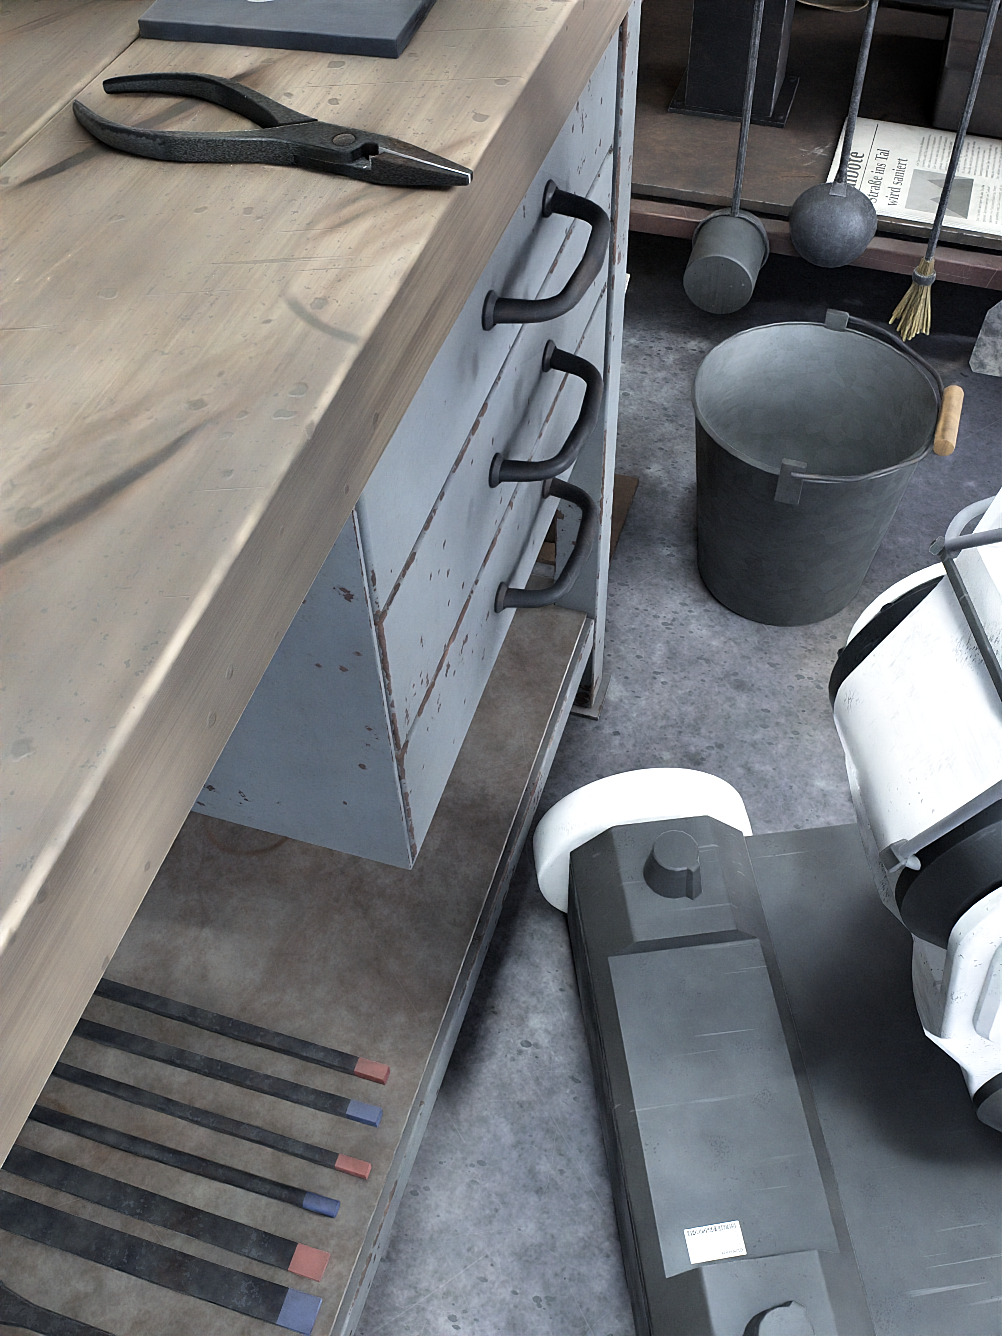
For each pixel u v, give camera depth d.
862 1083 0.941
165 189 0.425
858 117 1.679
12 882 0.259
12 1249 0.883
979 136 1.654
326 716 0.649
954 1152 0.906
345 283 0.387
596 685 1.361
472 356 0.631
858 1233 0.873
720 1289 0.814
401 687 0.640
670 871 0.973
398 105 0.457
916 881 0.546
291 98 0.463
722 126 1.678
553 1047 1.140
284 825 0.759
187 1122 0.940
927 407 1.307
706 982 0.972
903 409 1.360
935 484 1.586
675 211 1.575
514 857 1.099
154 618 0.303
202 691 0.316
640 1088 0.921
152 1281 0.864
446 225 0.418
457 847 1.085
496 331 0.664
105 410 0.352
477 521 0.715
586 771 1.327
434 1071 0.968
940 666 0.551
